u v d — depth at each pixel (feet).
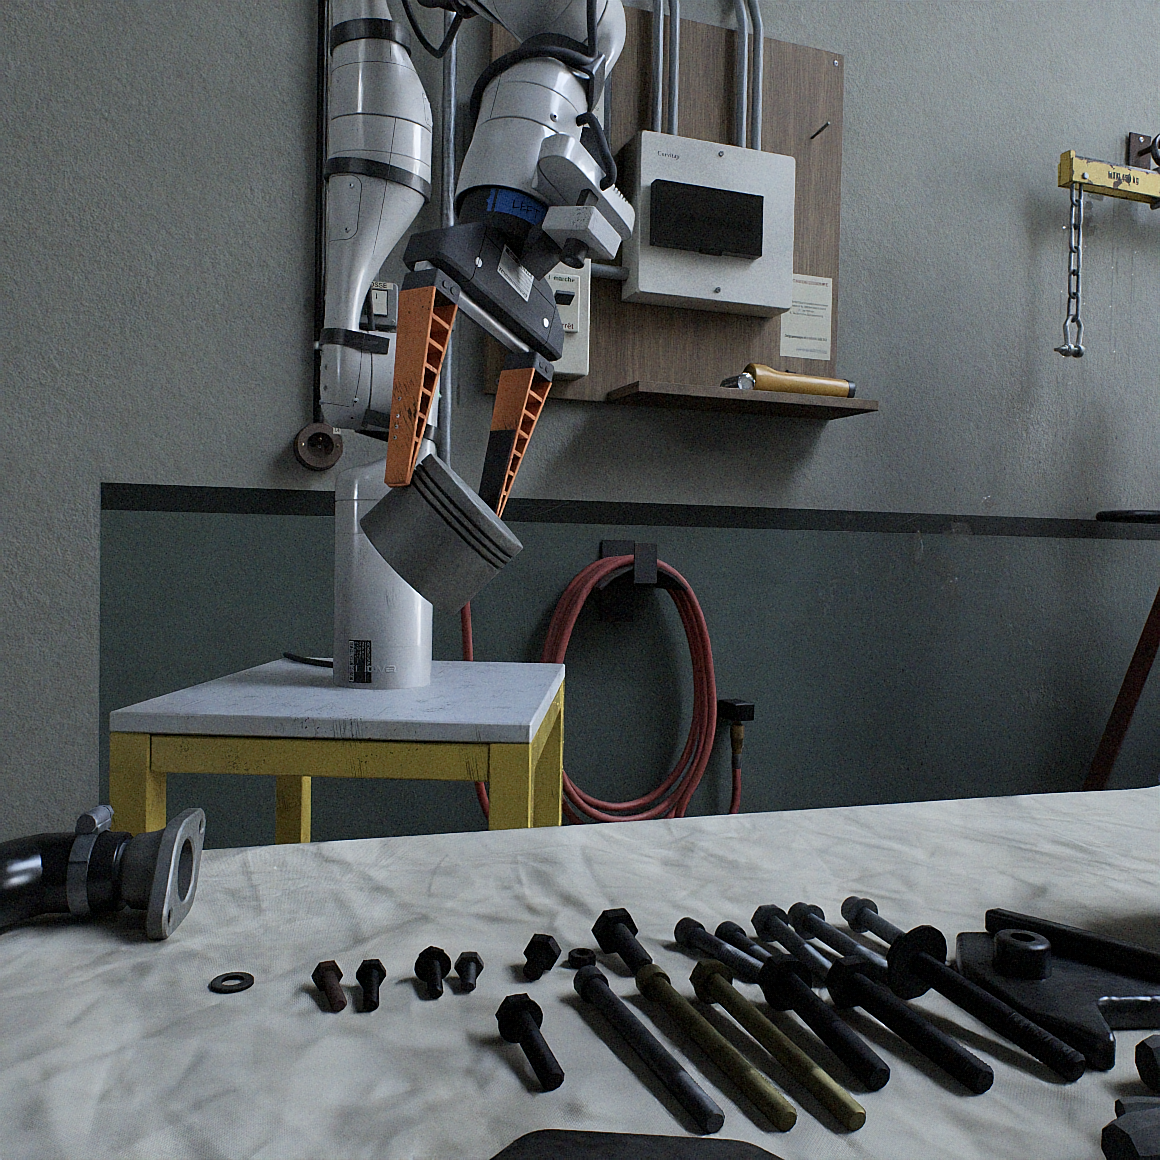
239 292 4.880
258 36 4.873
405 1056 1.097
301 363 4.991
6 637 4.579
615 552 5.587
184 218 4.784
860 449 6.156
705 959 1.374
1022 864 1.829
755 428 5.897
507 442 2.160
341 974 1.260
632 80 5.491
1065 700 6.791
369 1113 0.986
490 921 1.499
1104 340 6.813
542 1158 0.895
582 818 5.591
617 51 2.287
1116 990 1.208
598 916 1.528
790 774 6.053
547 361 2.234
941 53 6.272
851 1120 0.965
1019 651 6.639
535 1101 1.013
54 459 4.624
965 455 6.436
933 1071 1.087
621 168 5.485
